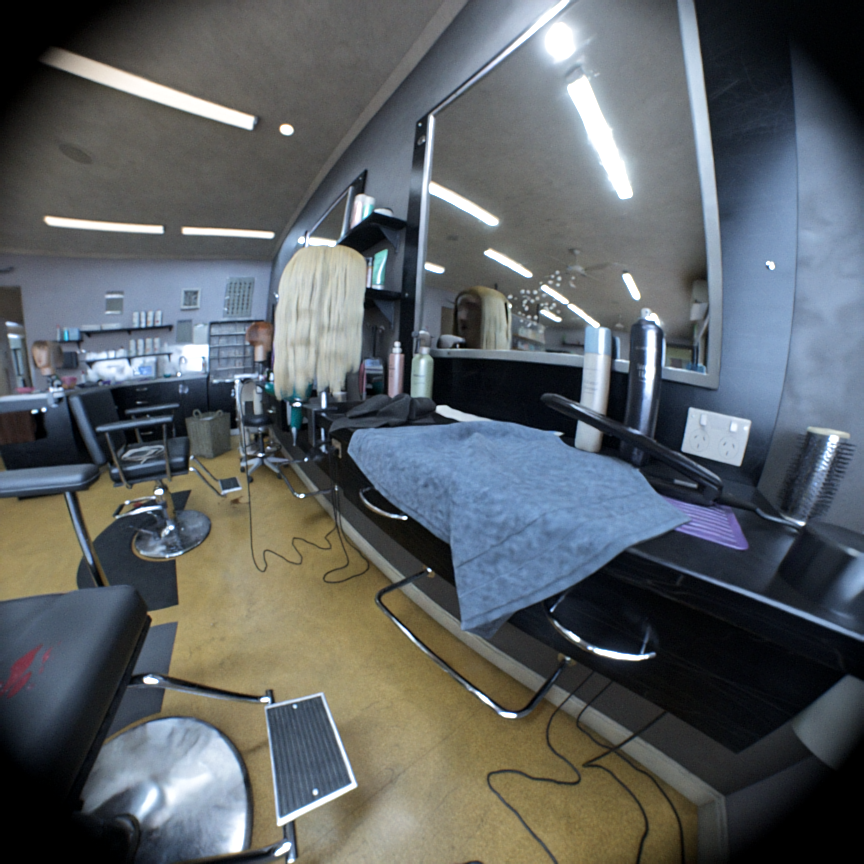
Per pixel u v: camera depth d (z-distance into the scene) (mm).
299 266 508
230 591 896
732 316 236
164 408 1219
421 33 502
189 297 2600
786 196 136
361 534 1396
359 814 257
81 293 1576
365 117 973
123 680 170
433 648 808
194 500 1564
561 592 231
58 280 1358
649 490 235
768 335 199
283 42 480
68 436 1090
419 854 199
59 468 211
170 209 1407
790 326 173
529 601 212
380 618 946
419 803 287
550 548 208
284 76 631
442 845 213
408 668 711
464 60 464
